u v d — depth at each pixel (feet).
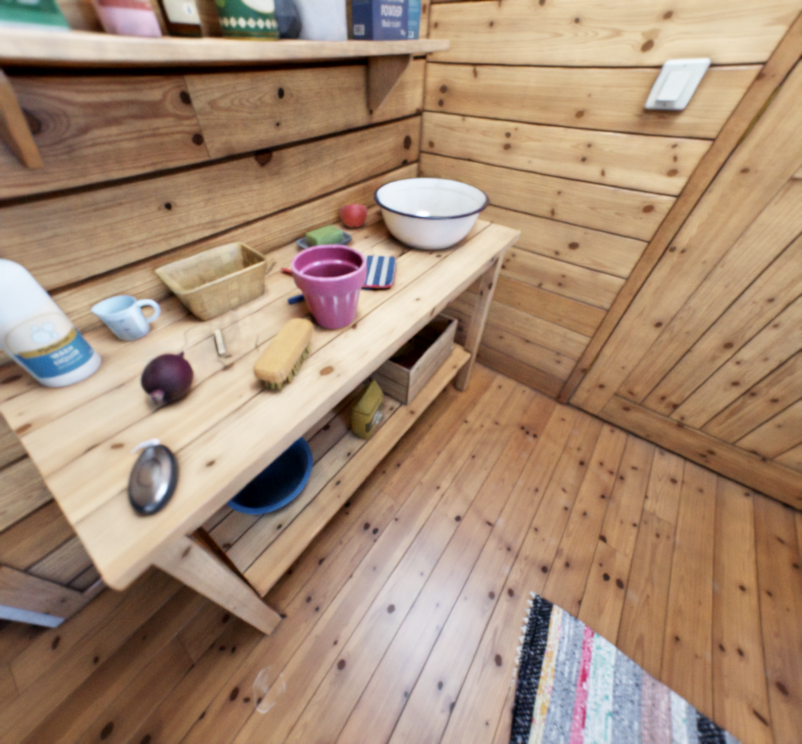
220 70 2.201
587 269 3.663
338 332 2.215
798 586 3.289
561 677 2.766
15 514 2.374
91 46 1.358
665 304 3.411
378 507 3.742
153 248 2.291
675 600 3.165
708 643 2.964
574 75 2.922
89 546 1.288
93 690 2.743
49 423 1.688
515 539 3.511
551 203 3.532
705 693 2.756
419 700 2.673
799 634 3.044
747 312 3.099
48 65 1.656
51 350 1.725
